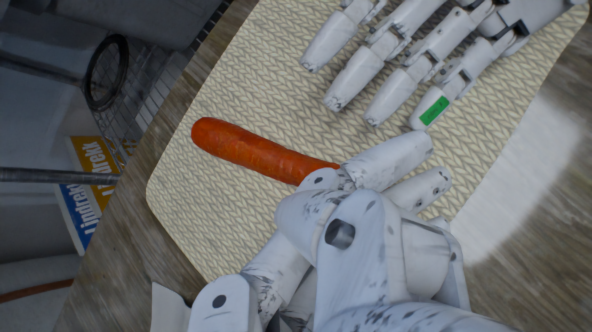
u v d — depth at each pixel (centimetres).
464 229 16.4
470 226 16.2
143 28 45.0
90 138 92.0
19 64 58.4
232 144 20.3
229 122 21.8
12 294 57.6
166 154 26.6
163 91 80.7
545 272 13.8
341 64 20.2
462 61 13.1
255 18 23.6
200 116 25.1
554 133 14.2
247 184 22.6
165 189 26.3
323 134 20.4
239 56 23.9
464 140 16.5
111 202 30.5
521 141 15.2
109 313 30.3
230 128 20.9
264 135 22.3
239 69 23.8
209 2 51.3
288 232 5.2
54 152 88.3
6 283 63.5
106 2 36.3
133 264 28.3
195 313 6.4
